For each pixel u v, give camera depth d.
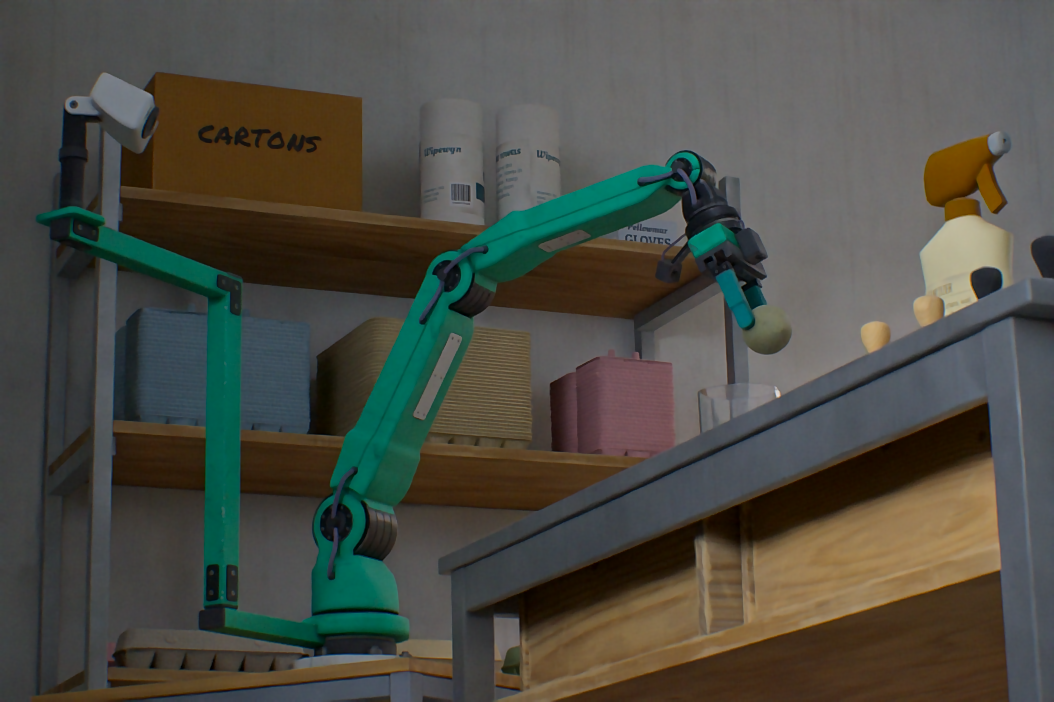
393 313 4.329
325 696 2.647
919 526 1.890
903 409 1.800
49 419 3.982
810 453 1.927
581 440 4.148
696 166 2.906
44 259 4.090
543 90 4.586
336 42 4.434
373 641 2.953
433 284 3.025
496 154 4.262
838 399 1.893
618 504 2.261
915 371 1.789
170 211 3.827
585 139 4.594
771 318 2.795
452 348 3.040
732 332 4.138
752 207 4.705
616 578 2.411
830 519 2.022
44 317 4.061
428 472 3.982
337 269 4.160
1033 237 4.968
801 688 2.370
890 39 4.959
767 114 4.781
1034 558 1.626
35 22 4.202
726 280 2.823
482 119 4.246
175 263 2.841
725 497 2.058
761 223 4.704
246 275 4.181
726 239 2.832
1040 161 5.023
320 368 4.140
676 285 4.309
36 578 3.932
